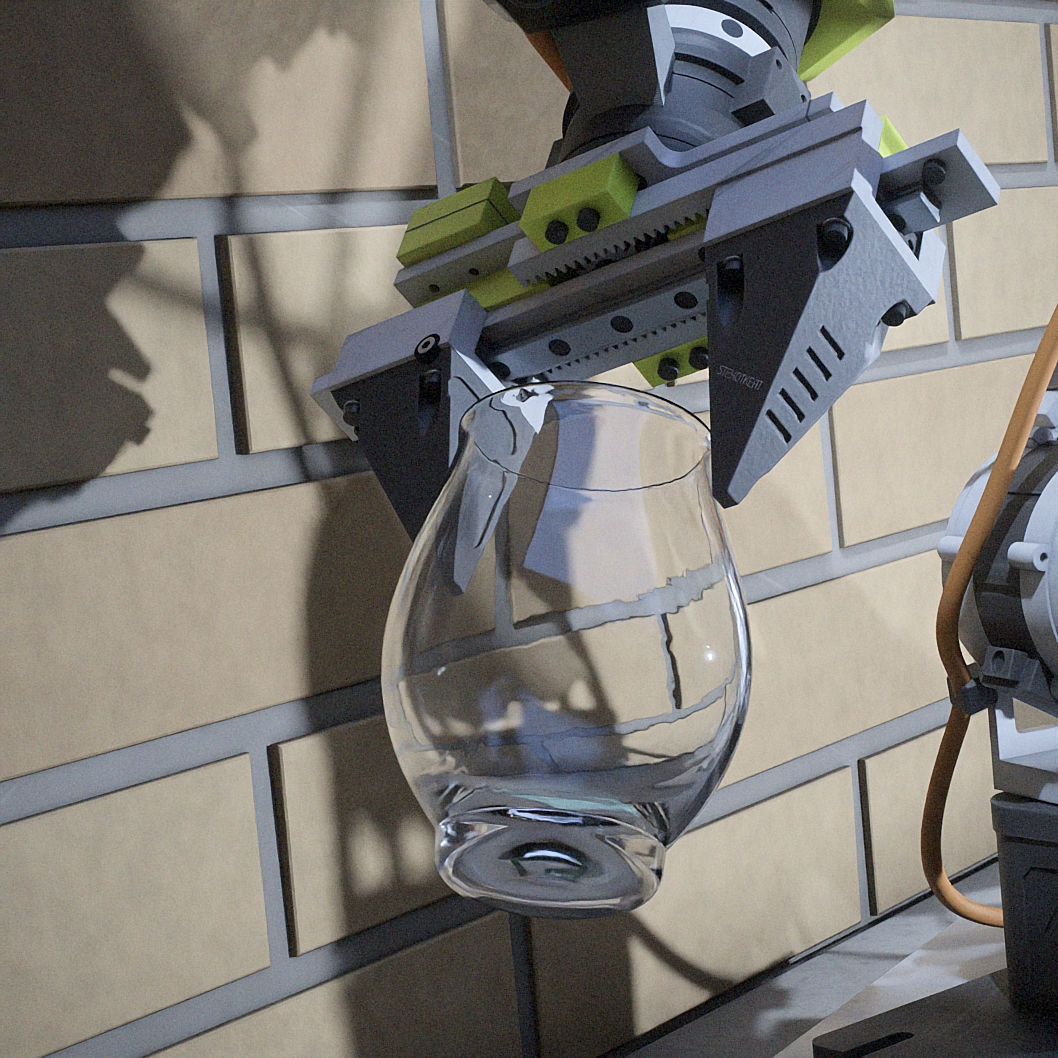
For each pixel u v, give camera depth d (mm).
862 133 606
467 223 689
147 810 721
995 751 827
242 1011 753
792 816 998
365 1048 793
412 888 813
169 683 730
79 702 702
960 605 790
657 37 665
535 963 864
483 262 687
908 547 1086
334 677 787
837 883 1025
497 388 674
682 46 680
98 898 706
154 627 725
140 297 725
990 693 819
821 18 766
